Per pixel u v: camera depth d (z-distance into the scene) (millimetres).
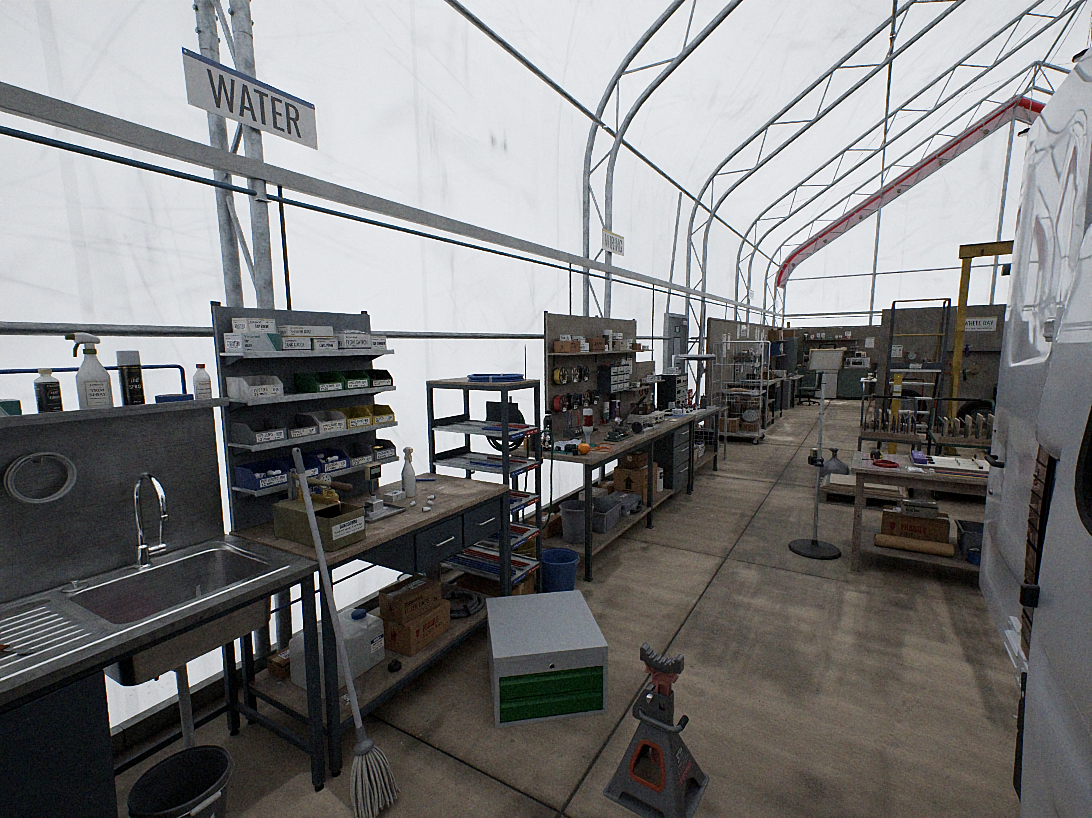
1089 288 1118
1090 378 755
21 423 1634
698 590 3658
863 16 6781
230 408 2248
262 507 2408
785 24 6101
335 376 2562
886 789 2060
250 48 2300
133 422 1974
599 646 2411
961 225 14267
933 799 2021
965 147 14054
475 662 2860
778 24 6037
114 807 1499
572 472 5770
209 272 2511
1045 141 1961
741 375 11245
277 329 2371
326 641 2054
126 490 1969
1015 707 2519
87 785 1443
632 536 4678
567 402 4533
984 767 2172
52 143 1789
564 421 4757
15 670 1355
